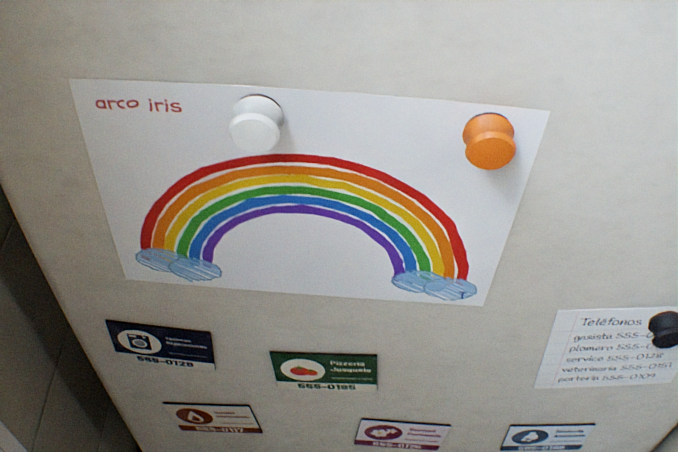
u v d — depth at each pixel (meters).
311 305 0.407
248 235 0.360
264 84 0.286
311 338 0.435
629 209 0.332
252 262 0.377
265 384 0.486
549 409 0.500
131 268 0.387
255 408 0.517
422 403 0.497
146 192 0.339
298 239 0.361
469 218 0.342
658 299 0.389
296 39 0.268
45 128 0.308
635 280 0.376
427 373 0.463
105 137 0.311
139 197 0.342
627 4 0.246
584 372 0.456
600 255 0.360
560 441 0.542
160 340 0.444
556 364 0.448
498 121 0.288
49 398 0.560
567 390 0.477
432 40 0.266
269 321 0.422
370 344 0.437
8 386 0.484
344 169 0.321
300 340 0.437
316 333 0.430
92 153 0.319
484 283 0.382
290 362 0.456
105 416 0.703
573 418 0.512
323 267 0.378
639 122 0.290
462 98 0.287
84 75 0.284
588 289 0.384
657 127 0.291
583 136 0.298
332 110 0.295
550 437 0.535
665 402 0.492
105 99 0.294
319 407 0.509
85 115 0.301
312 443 0.563
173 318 0.426
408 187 0.328
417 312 0.407
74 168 0.328
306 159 0.317
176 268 0.385
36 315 0.536
